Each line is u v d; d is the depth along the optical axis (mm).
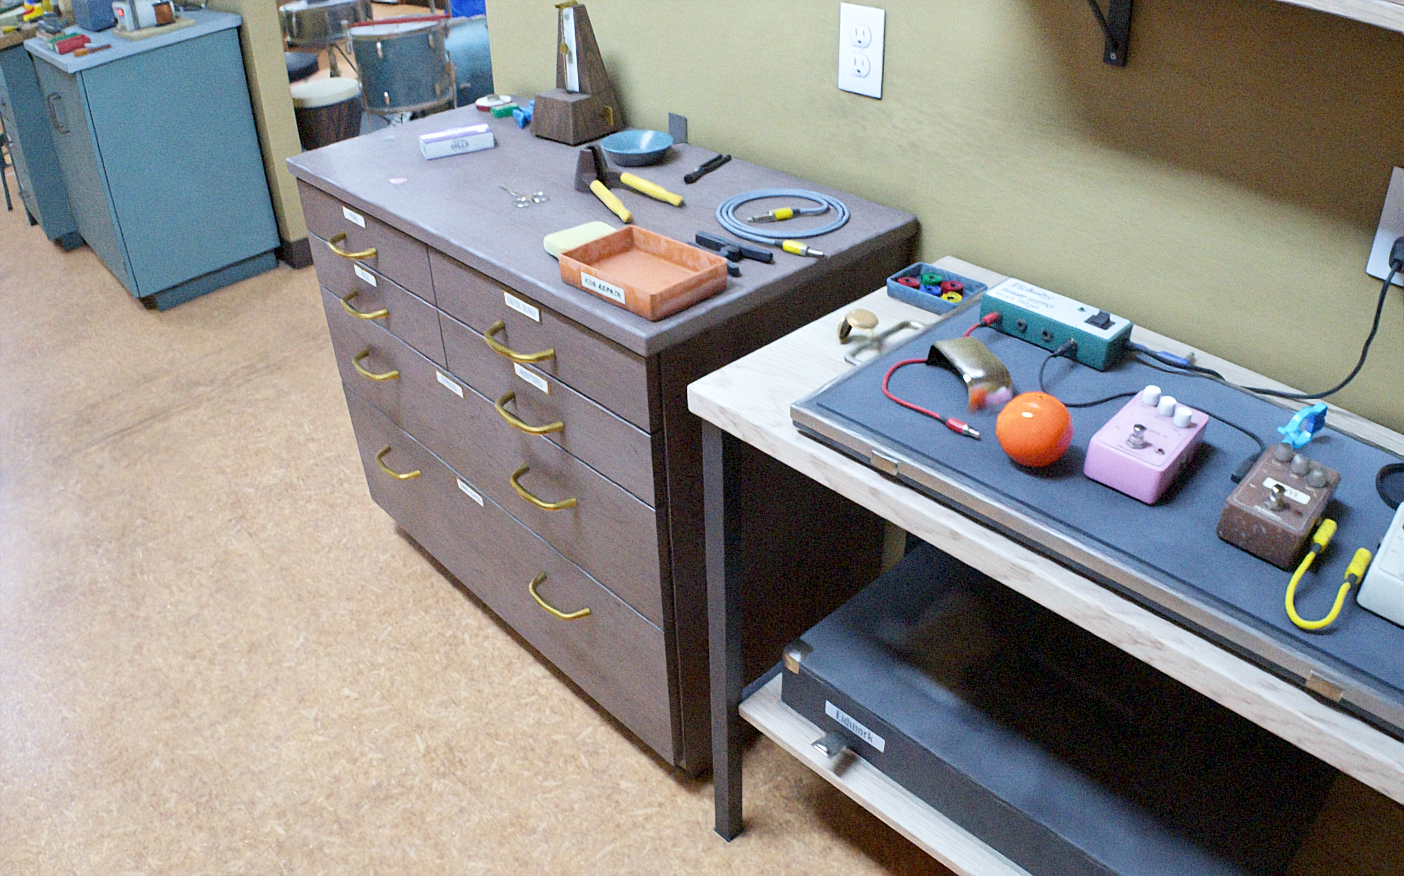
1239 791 1007
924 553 1364
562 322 1147
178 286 2984
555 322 1158
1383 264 876
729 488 1075
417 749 1582
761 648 1471
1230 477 816
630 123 1645
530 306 1183
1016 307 1003
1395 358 907
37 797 1446
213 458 2287
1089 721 1107
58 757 1522
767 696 1293
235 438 2358
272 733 1600
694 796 1509
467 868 1396
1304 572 711
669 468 1151
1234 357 1049
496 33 1817
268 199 3074
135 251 2815
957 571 1332
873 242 1240
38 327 2934
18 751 1524
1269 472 755
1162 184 1030
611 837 1446
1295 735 648
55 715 1602
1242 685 669
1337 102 850
